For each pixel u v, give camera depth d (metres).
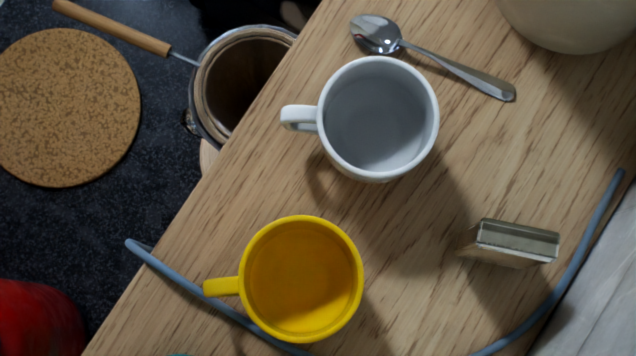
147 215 1.030
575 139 0.519
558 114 0.521
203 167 1.027
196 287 0.494
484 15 0.528
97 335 0.500
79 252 1.023
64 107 1.036
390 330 0.503
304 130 0.495
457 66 0.518
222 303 0.496
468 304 0.506
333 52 0.524
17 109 1.035
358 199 0.512
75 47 1.046
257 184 0.513
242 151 0.515
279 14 0.871
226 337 0.501
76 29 1.058
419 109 0.497
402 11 0.528
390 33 0.523
